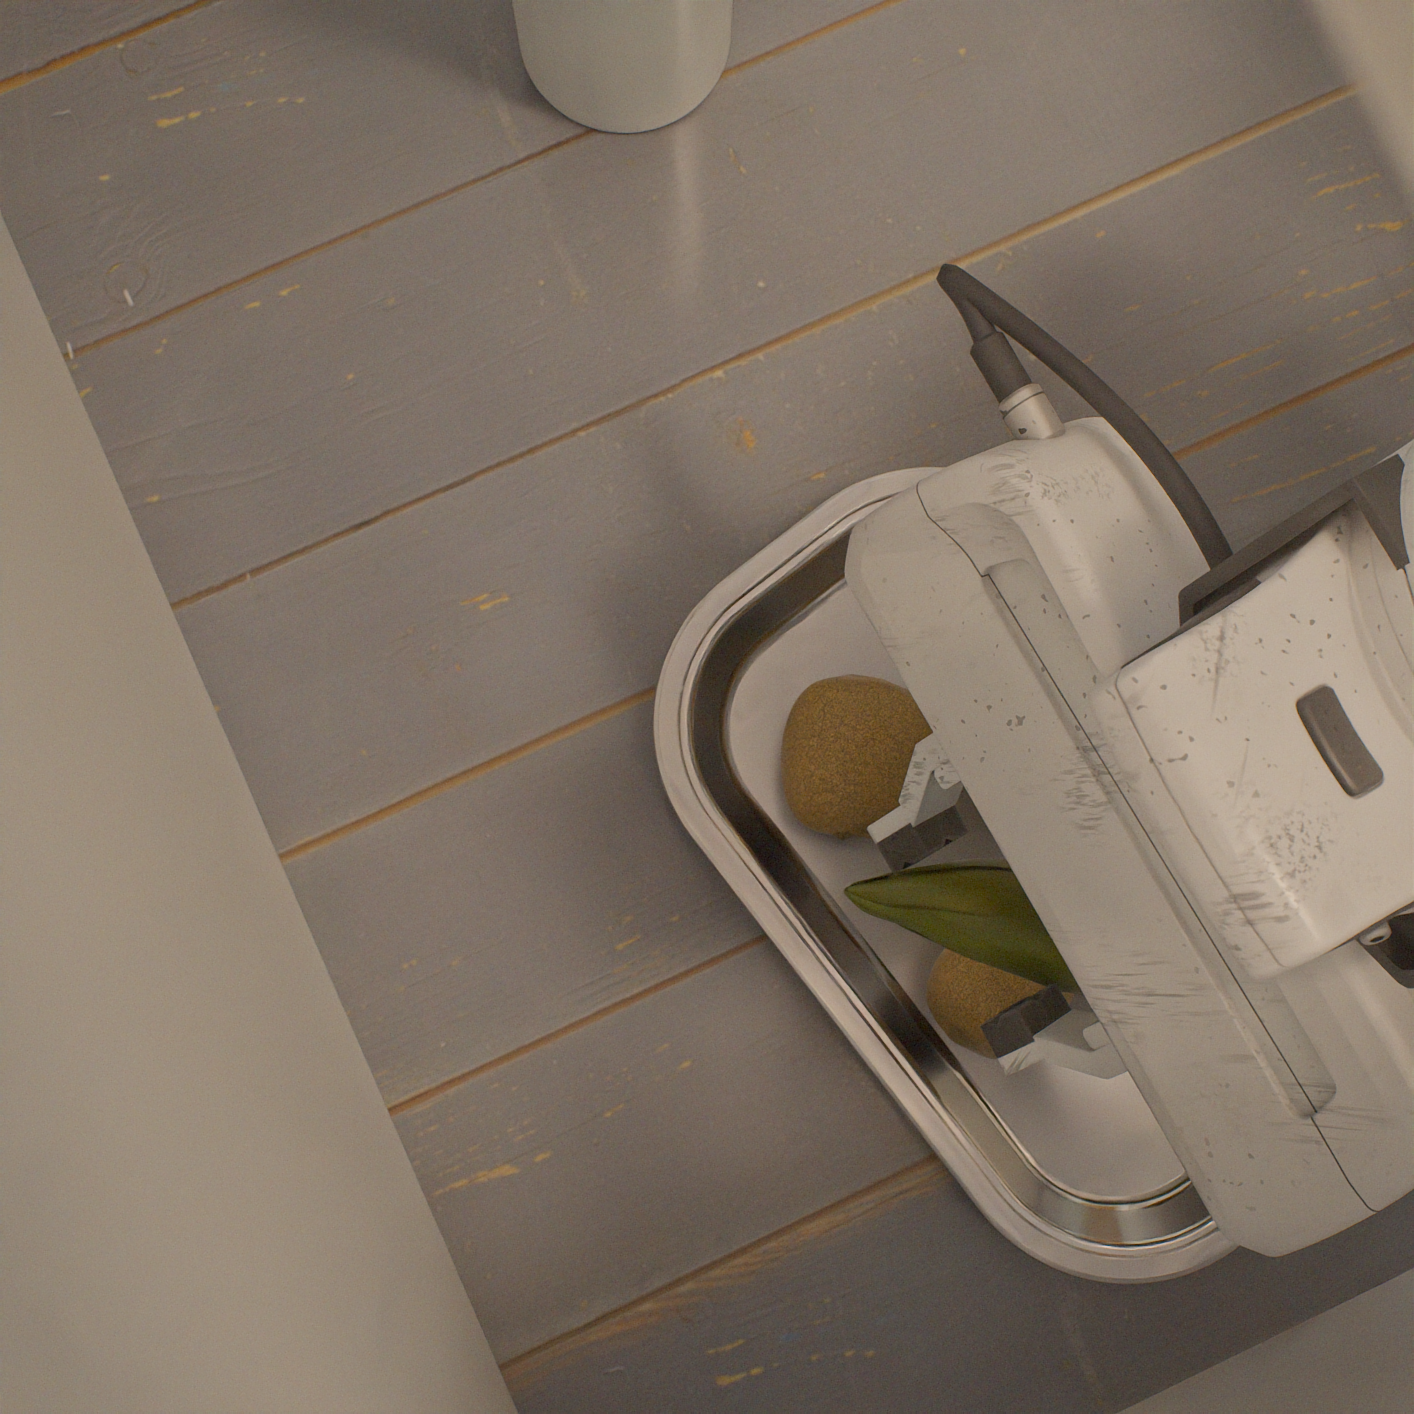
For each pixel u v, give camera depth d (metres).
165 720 0.581
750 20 0.709
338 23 0.708
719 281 0.698
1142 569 0.482
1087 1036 0.534
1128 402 0.694
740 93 0.706
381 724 0.678
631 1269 0.658
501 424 0.691
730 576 0.668
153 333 0.694
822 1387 0.654
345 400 0.692
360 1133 0.596
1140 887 0.498
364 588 0.684
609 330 0.695
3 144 0.701
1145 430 0.483
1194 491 0.479
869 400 0.693
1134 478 0.495
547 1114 0.663
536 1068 0.665
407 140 0.703
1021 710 0.507
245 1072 0.482
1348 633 0.411
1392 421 0.694
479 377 0.693
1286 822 0.394
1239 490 0.691
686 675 0.665
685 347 0.695
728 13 0.670
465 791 0.676
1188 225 0.702
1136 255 0.701
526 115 0.704
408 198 0.700
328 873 0.672
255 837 0.645
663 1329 0.656
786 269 0.699
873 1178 0.662
